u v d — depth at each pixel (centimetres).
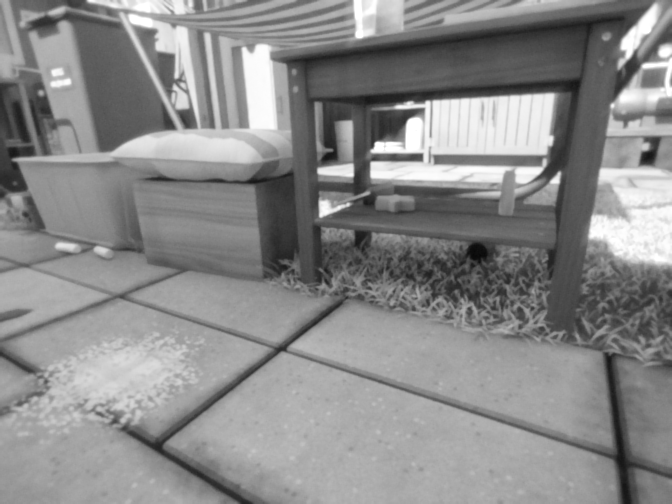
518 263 81.7
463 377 46.9
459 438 37.9
